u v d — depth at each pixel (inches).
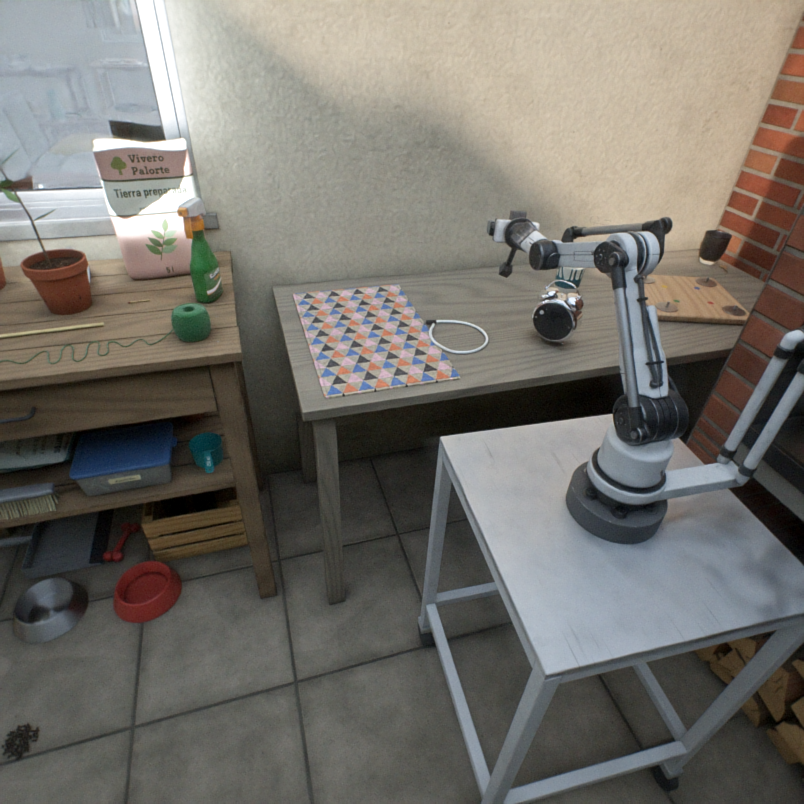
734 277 69.24
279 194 56.35
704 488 34.34
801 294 37.73
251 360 67.23
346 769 49.56
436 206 62.21
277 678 55.90
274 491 76.87
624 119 62.60
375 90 53.14
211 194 54.44
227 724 52.22
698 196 72.28
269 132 52.62
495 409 85.49
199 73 48.17
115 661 56.65
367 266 64.18
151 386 42.34
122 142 47.08
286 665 57.02
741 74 63.54
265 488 77.26
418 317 56.74
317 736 51.68
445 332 54.73
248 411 68.00
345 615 61.91
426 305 59.41
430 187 60.66
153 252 49.83
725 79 63.32
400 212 61.39
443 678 56.60
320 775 49.10
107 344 41.55
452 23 51.61
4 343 41.24
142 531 70.32
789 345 29.97
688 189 71.13
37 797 46.94
